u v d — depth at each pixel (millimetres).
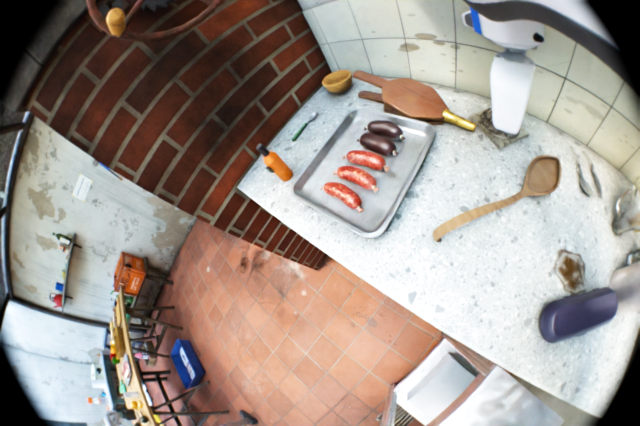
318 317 1216
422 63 416
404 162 396
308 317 1242
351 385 941
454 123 365
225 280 1685
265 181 563
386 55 465
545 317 149
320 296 1271
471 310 241
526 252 223
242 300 1517
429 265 302
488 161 312
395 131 396
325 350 1103
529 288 200
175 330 1752
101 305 1415
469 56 298
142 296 1956
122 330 1031
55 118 120
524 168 266
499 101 137
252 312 1432
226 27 331
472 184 315
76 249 1059
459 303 255
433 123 396
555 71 141
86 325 1197
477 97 374
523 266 219
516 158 281
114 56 174
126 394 584
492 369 264
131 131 301
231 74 425
